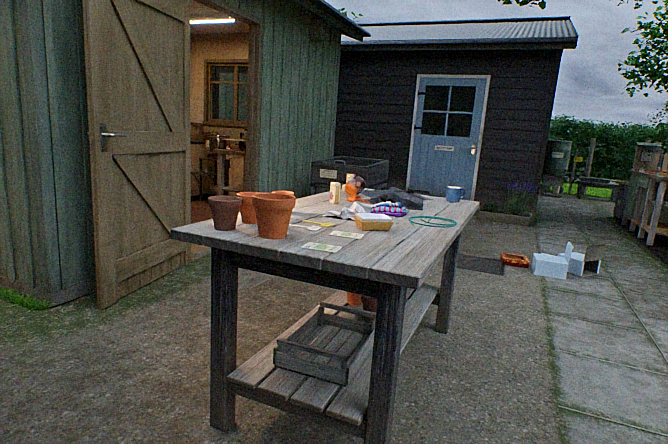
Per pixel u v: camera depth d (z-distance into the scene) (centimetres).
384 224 156.1
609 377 218.6
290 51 459.1
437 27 801.0
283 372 157.6
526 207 649.5
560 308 308.2
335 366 162.4
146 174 283.6
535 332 265.4
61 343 215.0
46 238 244.4
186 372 197.6
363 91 719.6
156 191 293.4
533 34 615.7
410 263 119.5
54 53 235.9
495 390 200.2
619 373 223.2
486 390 199.7
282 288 309.4
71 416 163.6
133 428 159.6
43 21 227.3
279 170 470.7
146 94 274.9
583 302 323.5
